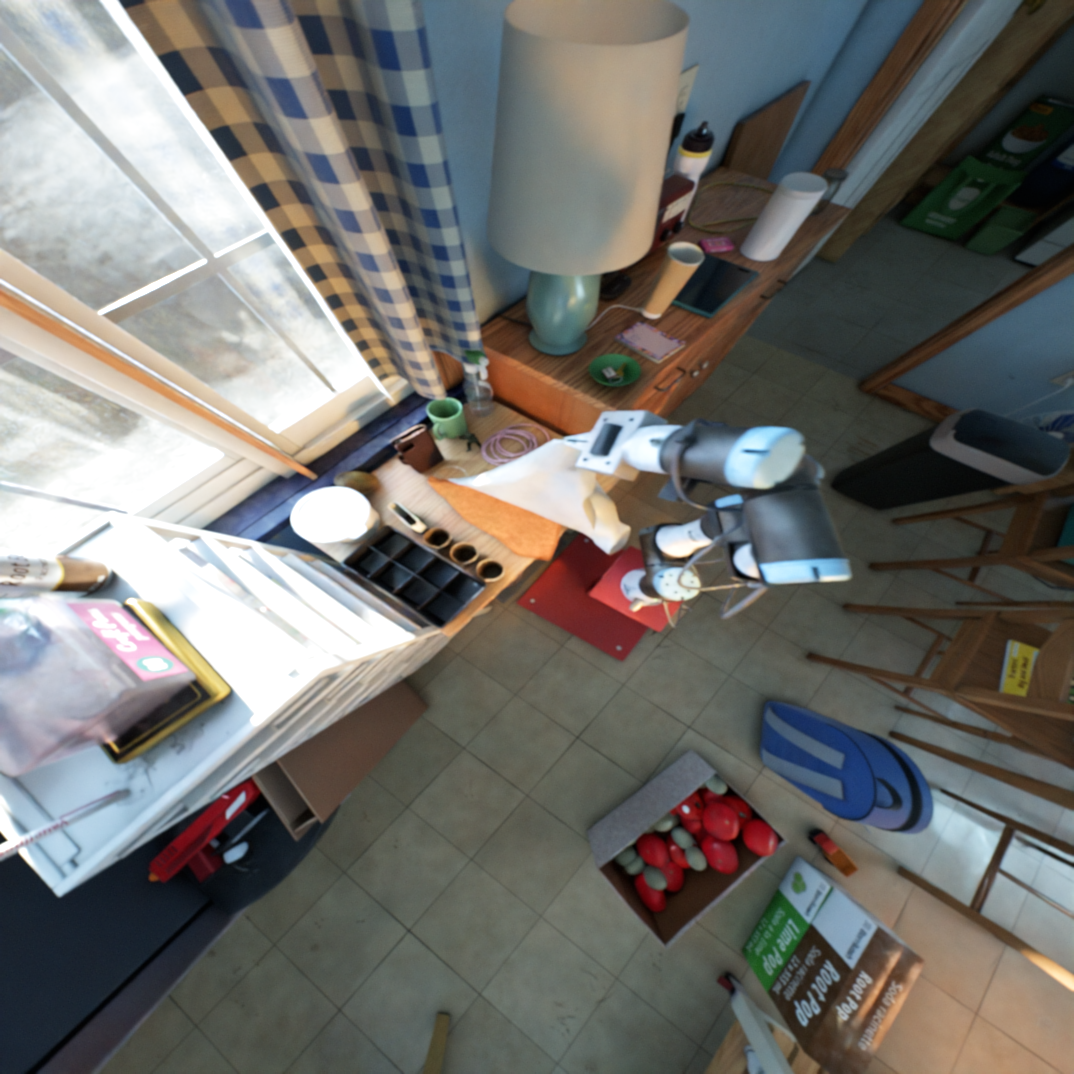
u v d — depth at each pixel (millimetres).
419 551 739
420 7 273
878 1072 947
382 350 593
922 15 873
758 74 805
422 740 1217
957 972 1014
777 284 1003
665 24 356
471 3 375
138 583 396
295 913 1060
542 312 618
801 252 835
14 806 321
